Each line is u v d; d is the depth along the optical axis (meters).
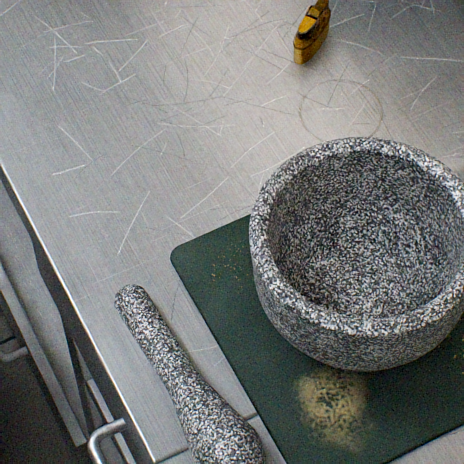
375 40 1.237
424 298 1.040
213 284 1.086
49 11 1.262
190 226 1.125
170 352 1.023
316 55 1.228
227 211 1.133
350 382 1.036
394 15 1.254
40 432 1.995
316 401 1.027
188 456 1.009
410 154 1.012
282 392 1.032
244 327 1.064
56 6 1.266
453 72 1.214
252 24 1.250
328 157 1.016
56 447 1.981
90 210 1.135
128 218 1.130
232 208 1.135
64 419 1.794
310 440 1.009
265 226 0.979
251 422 1.024
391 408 1.023
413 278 1.058
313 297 1.051
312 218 1.060
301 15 1.255
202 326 1.071
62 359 1.895
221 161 1.162
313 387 1.034
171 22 1.253
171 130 1.182
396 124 1.182
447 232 1.020
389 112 1.190
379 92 1.203
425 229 1.048
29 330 1.870
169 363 1.018
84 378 1.549
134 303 1.052
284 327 0.977
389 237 1.068
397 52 1.229
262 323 1.065
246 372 1.041
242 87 1.208
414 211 1.049
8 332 2.090
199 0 1.268
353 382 1.036
